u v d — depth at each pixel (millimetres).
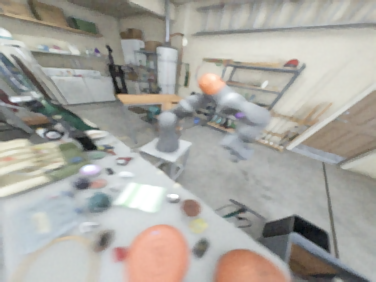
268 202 1432
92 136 1041
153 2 2125
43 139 2035
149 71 3872
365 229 1271
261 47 1958
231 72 2431
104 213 591
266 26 1799
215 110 3010
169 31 2501
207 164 1903
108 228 540
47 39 2896
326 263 746
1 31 2265
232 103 550
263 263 350
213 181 1622
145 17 2930
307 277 537
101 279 414
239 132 507
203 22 2199
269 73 2075
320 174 1965
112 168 840
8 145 693
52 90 3045
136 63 3457
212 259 486
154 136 2480
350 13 1323
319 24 1435
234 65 1999
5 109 1776
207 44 2420
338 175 1989
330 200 1547
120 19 3443
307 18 1545
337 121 1957
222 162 1981
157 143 1105
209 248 515
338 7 1313
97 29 3342
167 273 425
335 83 1694
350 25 1395
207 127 3135
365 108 1717
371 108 1683
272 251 806
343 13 1381
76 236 497
